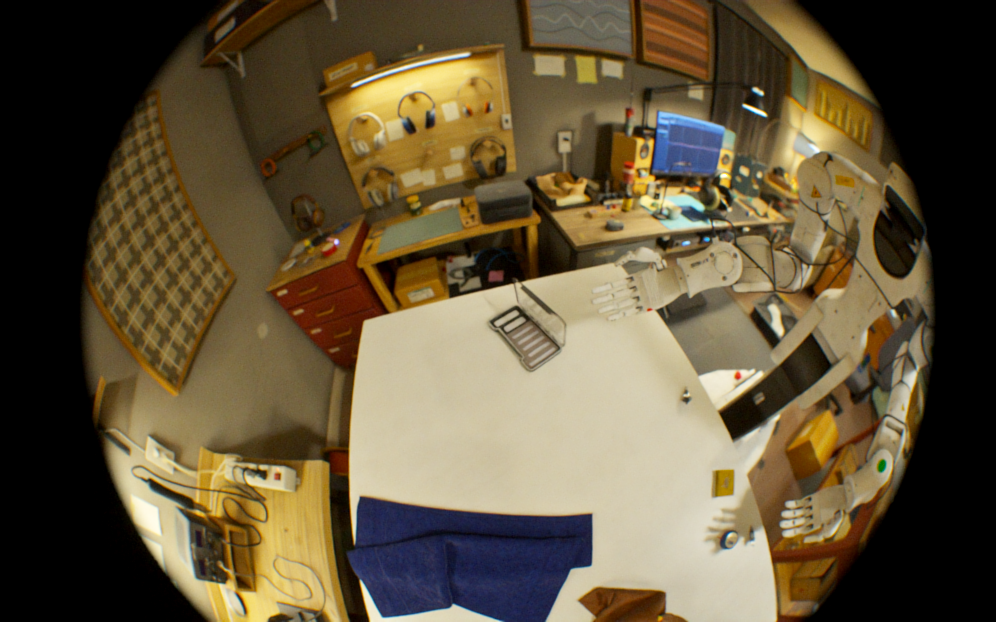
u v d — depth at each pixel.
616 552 0.295
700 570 0.218
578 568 0.288
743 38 0.449
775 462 0.761
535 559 0.301
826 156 0.144
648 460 0.400
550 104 1.011
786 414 0.909
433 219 1.164
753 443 0.629
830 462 0.526
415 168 1.102
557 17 0.608
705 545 0.252
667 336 0.577
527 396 0.525
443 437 0.480
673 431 0.426
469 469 0.434
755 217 1.047
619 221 0.963
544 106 1.016
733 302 1.553
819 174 0.179
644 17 0.562
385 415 0.518
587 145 1.211
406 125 0.850
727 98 0.880
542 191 1.123
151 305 0.224
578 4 0.544
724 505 0.293
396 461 0.448
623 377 0.525
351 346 1.339
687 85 0.734
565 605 0.239
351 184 1.080
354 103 0.767
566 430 0.467
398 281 1.286
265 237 0.918
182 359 0.346
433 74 0.778
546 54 0.800
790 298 1.478
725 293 1.622
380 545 0.323
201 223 0.442
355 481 0.415
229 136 0.516
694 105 1.010
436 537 0.327
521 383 0.547
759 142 1.047
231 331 0.648
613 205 1.043
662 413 0.456
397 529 0.349
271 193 0.920
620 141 1.046
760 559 0.167
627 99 1.008
